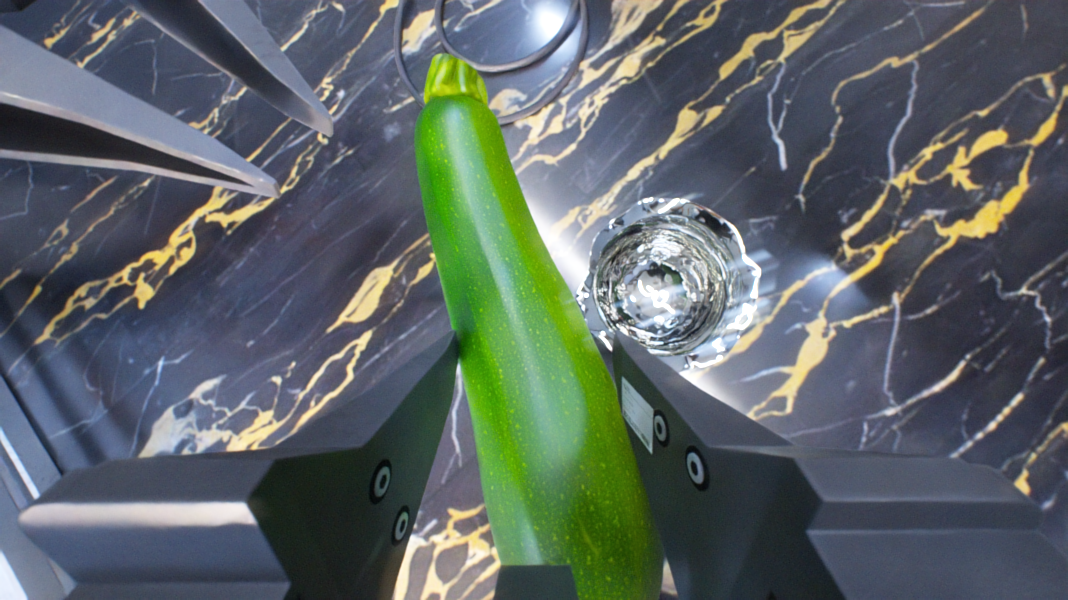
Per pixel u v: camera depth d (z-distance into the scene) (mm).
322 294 246
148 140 94
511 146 244
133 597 53
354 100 260
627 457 110
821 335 211
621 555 99
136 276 263
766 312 215
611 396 119
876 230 214
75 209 275
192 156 99
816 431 206
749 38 235
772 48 232
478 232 126
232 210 261
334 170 256
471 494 222
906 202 214
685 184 229
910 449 200
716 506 70
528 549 101
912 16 225
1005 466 194
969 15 222
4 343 268
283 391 241
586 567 97
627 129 237
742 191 225
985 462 195
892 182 216
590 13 248
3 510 219
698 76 235
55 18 298
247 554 51
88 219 273
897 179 216
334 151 257
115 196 272
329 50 267
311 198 255
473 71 148
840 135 222
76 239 272
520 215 135
